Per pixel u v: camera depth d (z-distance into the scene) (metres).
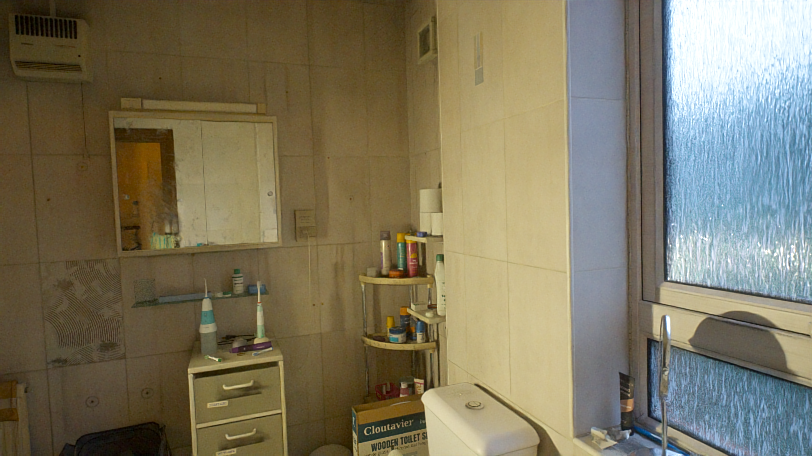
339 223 2.286
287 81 2.175
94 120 1.905
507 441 1.226
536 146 1.248
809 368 0.850
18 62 1.720
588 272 1.171
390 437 1.993
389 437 1.992
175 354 2.043
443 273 1.892
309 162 2.224
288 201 2.195
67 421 1.906
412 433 2.030
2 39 1.789
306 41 2.201
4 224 1.810
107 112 1.921
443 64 1.734
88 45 1.855
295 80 2.188
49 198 1.859
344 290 2.306
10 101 1.804
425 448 2.055
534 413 1.316
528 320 1.321
